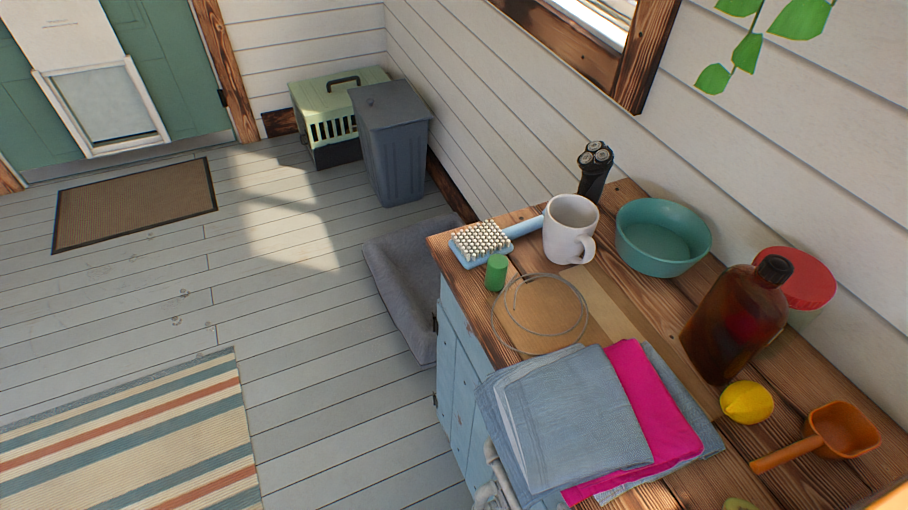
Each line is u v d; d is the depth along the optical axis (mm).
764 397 603
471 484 1184
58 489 1282
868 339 641
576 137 1118
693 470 589
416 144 1872
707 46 739
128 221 1979
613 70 916
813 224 666
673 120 840
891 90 542
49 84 1879
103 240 1906
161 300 1717
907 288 582
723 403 620
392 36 2208
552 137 1211
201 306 1703
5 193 2076
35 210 2020
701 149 803
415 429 1417
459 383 995
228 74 2116
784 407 648
